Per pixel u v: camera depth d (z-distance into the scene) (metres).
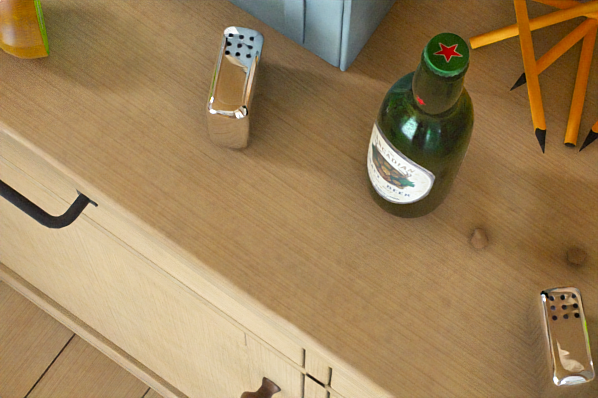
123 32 1.157
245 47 1.090
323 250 1.113
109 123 1.138
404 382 1.087
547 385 1.047
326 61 1.152
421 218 1.120
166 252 1.219
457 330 1.098
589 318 1.100
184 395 1.872
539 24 1.141
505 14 1.162
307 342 1.097
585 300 1.104
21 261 1.803
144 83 1.146
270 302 1.102
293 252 1.112
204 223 1.118
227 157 1.131
